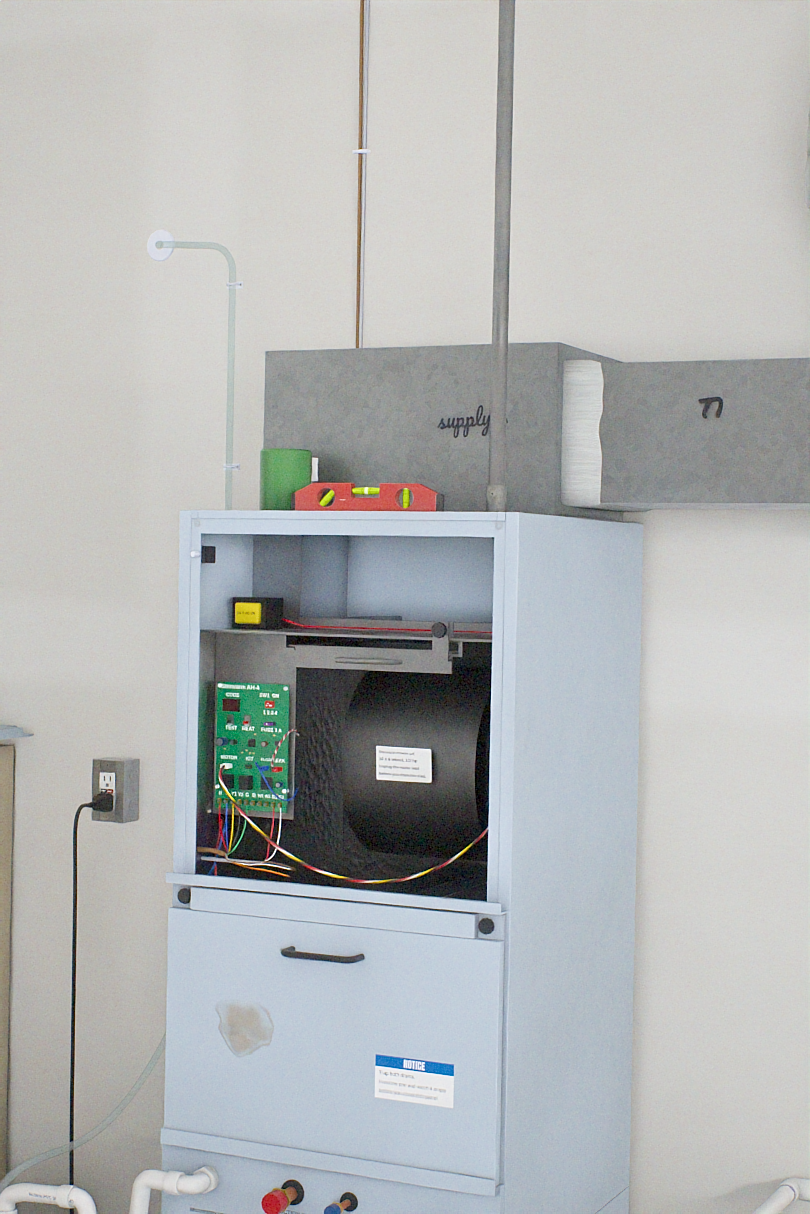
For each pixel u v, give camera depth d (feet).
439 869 10.838
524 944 9.270
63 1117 12.645
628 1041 10.655
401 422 10.052
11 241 12.779
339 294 11.799
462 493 9.921
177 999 9.766
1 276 12.813
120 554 12.447
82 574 12.566
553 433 9.720
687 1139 10.934
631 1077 10.714
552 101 11.232
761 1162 10.762
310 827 11.008
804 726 10.651
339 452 10.203
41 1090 12.714
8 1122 12.822
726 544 10.824
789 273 10.672
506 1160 9.134
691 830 10.914
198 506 12.210
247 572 10.318
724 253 10.821
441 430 9.961
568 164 11.194
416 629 9.918
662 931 10.986
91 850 12.548
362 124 11.730
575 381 9.747
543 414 9.740
